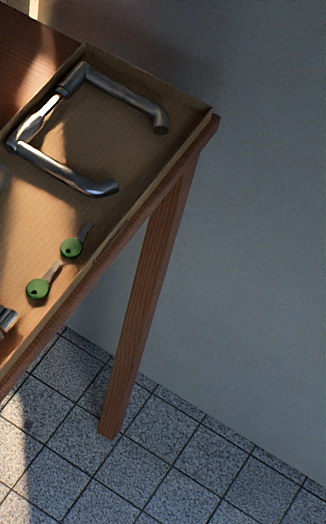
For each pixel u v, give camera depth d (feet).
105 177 4.244
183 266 5.952
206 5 4.586
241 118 4.914
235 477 6.678
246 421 6.649
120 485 6.621
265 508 6.566
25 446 6.747
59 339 7.184
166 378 6.878
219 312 6.042
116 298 6.592
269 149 4.940
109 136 4.363
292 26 4.387
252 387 6.353
